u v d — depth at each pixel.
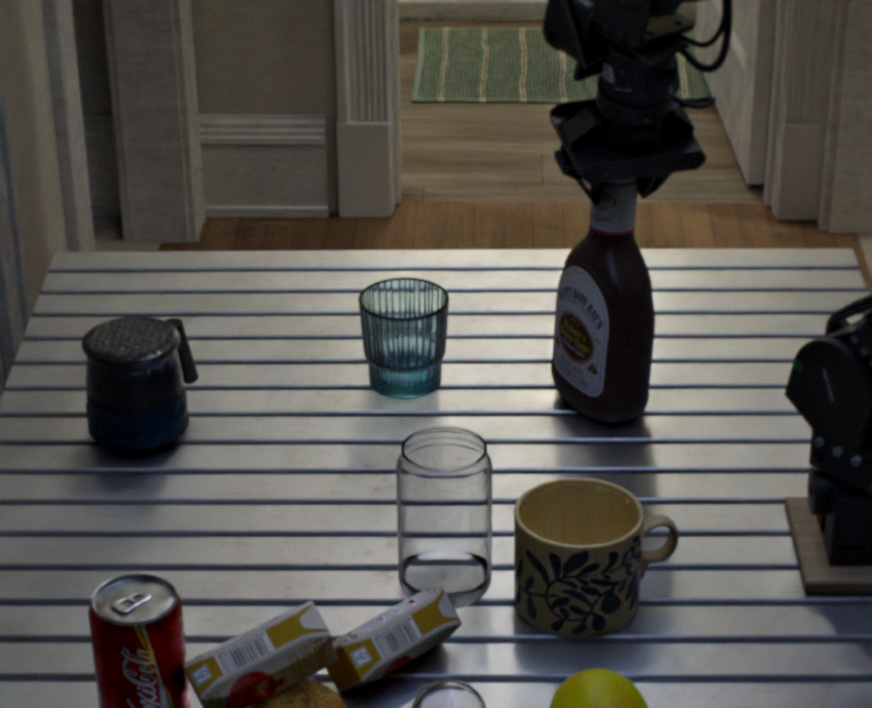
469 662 1.646
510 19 5.128
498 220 4.163
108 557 1.780
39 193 2.791
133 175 4.036
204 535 1.814
